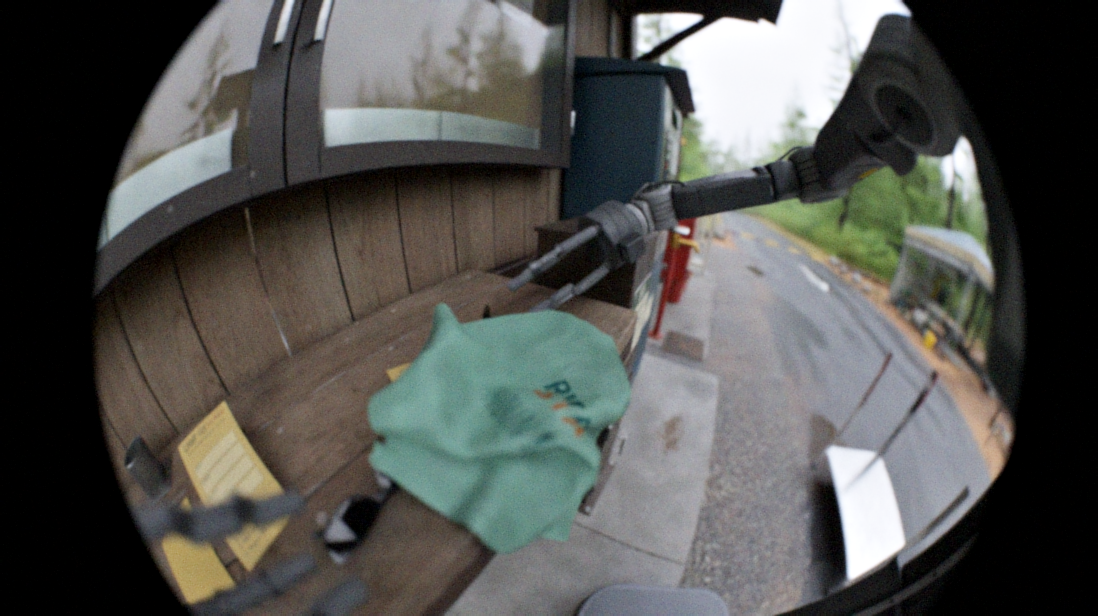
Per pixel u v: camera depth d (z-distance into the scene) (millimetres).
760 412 1414
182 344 126
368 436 222
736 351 2005
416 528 156
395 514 162
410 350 352
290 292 293
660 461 1174
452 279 584
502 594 650
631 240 371
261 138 134
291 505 79
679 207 414
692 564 729
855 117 101
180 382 121
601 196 833
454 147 389
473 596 628
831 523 681
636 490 1047
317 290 336
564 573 737
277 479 148
